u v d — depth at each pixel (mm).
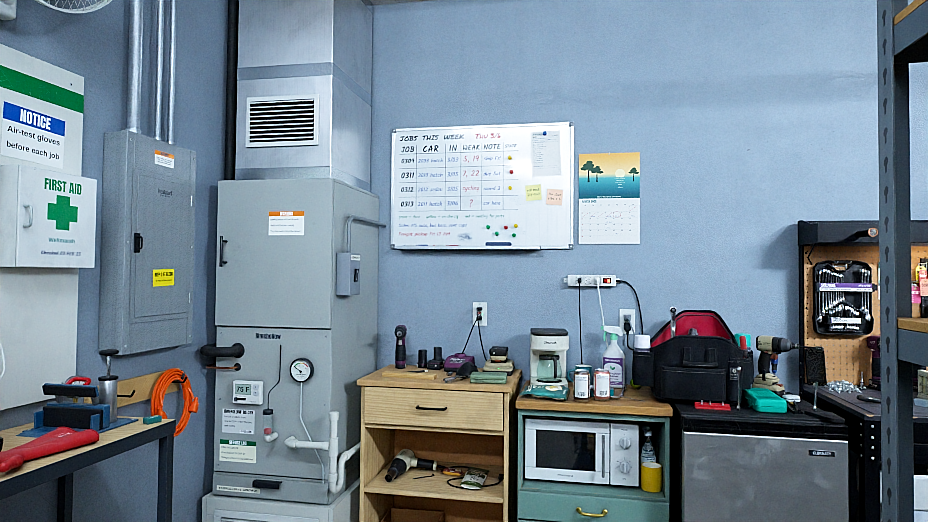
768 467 2056
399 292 2960
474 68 2922
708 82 2712
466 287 2897
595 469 2367
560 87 2839
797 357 2607
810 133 2624
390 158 2991
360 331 2741
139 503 2173
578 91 2823
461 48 2938
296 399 2442
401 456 2689
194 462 2484
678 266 2713
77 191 1779
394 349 2957
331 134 2509
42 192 1663
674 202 2725
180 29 2386
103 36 2000
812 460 2030
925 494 1963
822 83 2621
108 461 2029
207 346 2461
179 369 2362
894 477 726
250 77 2584
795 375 2606
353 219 2650
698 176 2708
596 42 2814
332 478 2320
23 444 1436
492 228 2870
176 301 2215
